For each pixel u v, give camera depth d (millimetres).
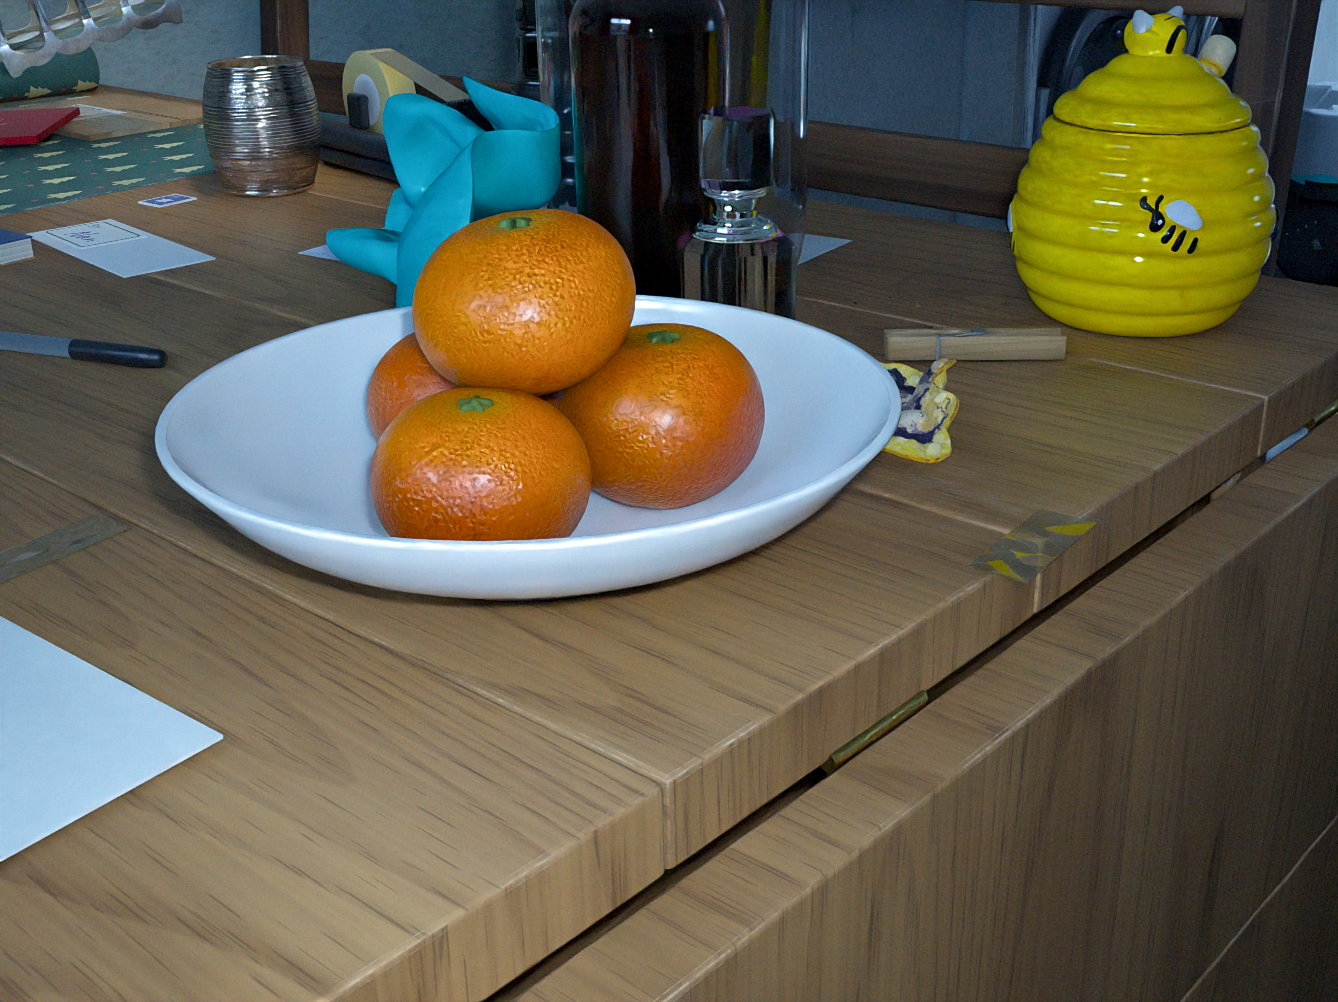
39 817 340
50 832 336
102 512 504
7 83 1305
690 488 460
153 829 341
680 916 353
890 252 795
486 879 323
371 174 1004
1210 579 511
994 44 2348
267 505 454
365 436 517
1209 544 530
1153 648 488
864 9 2106
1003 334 626
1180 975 599
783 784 393
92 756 362
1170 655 501
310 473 487
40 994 292
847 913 379
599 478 464
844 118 2112
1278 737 616
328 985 294
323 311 714
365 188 964
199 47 1551
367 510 481
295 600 445
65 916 314
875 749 416
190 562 468
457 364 438
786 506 393
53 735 370
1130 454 534
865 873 381
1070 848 478
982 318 685
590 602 439
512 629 425
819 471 462
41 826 337
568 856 334
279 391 511
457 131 708
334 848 334
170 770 363
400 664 408
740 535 394
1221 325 670
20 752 364
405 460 415
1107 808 494
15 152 1100
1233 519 549
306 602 442
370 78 993
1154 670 494
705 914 354
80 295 748
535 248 432
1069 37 2872
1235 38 3572
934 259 780
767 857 373
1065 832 472
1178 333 649
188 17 1534
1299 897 707
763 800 388
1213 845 588
